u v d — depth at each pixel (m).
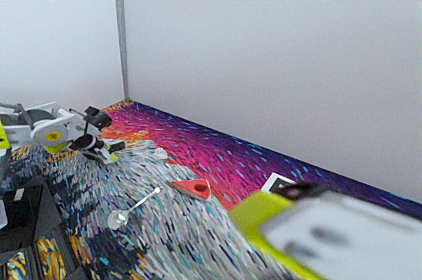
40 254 0.258
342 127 0.225
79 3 0.301
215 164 0.337
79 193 0.340
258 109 0.296
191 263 0.216
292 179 0.283
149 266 0.221
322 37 0.179
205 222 0.253
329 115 0.225
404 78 0.160
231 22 0.229
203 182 0.256
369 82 0.178
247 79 0.271
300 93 0.231
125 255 0.237
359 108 0.199
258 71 0.250
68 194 0.343
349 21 0.159
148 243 0.244
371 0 0.143
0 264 0.239
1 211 0.249
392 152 0.206
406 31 0.142
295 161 0.310
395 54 0.154
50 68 0.370
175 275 0.209
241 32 0.229
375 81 0.174
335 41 0.174
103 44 0.406
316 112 0.234
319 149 0.269
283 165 0.308
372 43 0.158
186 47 0.309
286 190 0.074
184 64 0.342
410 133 0.183
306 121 0.252
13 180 0.389
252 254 0.212
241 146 0.364
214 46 0.270
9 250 0.247
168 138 0.432
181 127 0.460
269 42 0.215
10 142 0.128
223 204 0.270
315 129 0.251
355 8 0.151
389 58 0.158
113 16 0.363
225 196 0.280
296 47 0.199
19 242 0.254
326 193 0.054
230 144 0.375
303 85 0.222
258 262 0.205
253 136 0.350
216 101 0.353
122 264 0.229
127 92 0.639
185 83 0.381
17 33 0.280
